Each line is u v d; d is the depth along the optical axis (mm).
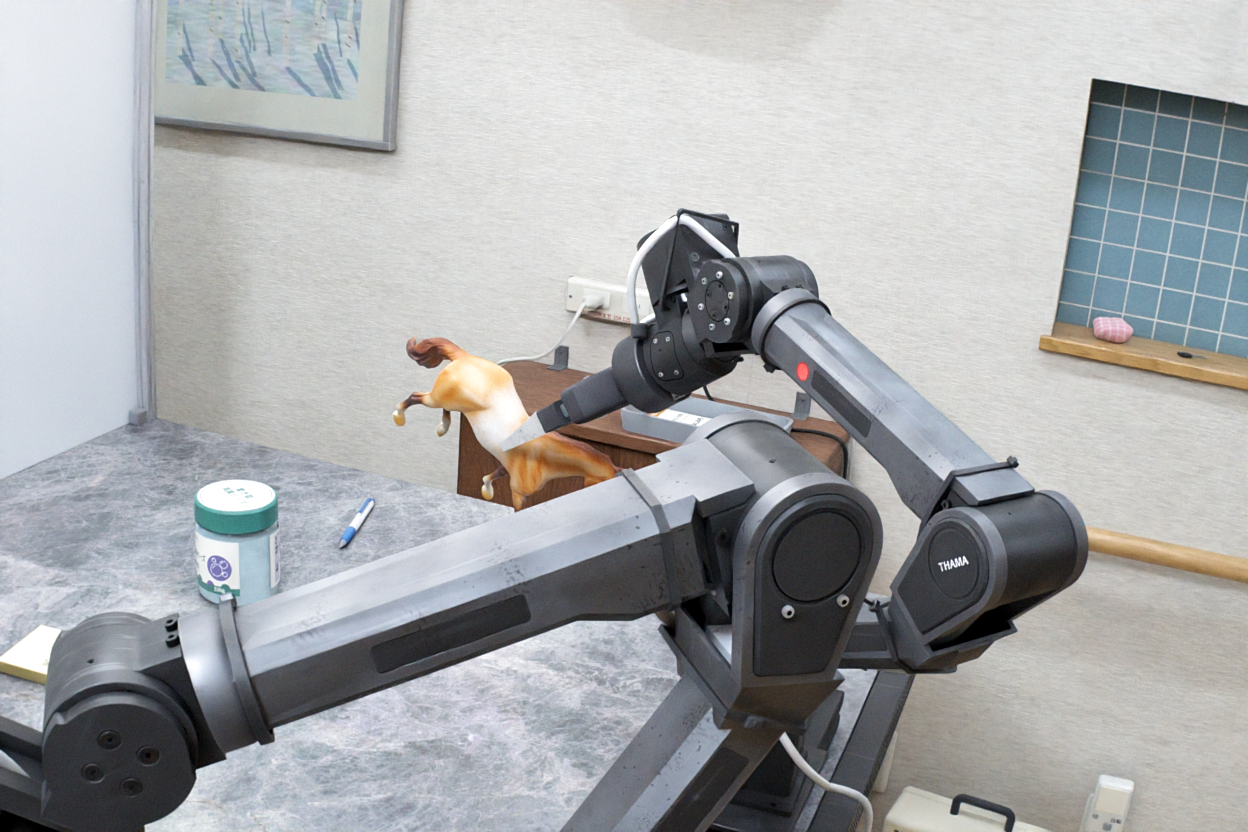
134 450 1665
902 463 794
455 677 1227
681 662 572
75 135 1542
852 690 1264
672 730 571
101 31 1542
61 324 1589
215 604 1309
